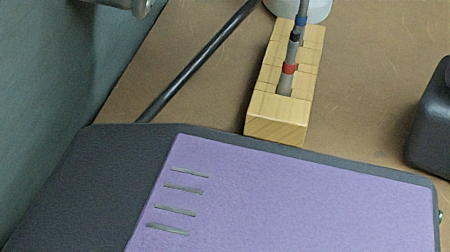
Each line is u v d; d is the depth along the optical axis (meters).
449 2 0.607
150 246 0.244
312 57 0.455
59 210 0.269
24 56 0.387
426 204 0.281
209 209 0.263
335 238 0.259
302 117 0.400
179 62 0.474
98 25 0.507
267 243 0.253
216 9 0.541
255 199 0.271
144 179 0.279
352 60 0.506
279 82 0.416
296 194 0.276
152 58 0.473
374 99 0.468
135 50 0.630
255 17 0.539
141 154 0.294
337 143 0.424
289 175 0.285
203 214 0.260
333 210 0.271
